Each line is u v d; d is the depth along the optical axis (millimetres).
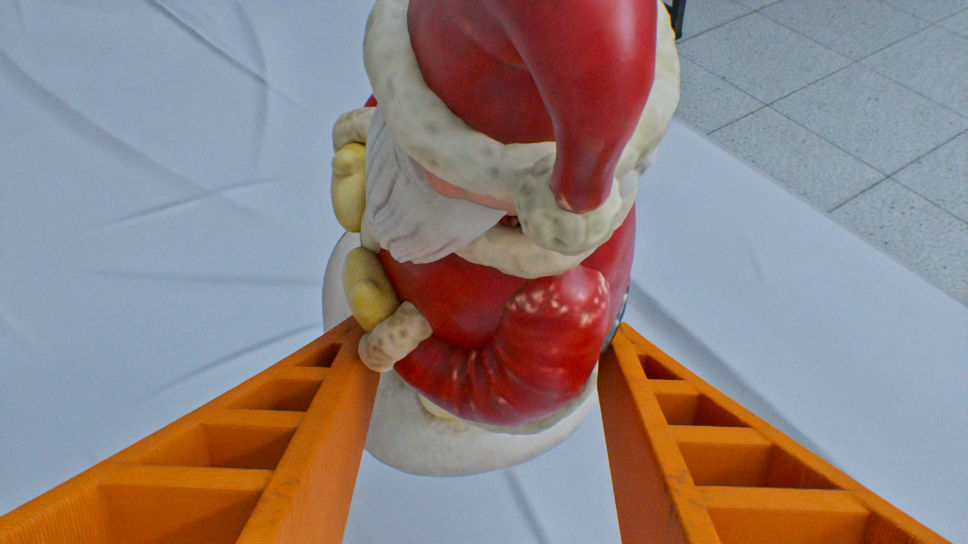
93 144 415
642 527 91
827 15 2020
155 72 465
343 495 104
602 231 66
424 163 72
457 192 83
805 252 336
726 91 1781
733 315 308
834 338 295
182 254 355
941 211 1484
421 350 107
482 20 60
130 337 321
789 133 1665
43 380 307
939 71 1827
